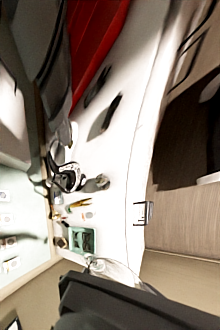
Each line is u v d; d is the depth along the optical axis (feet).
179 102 2.599
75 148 1.675
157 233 2.869
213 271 2.141
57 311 1.339
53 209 2.273
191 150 2.486
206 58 2.485
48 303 1.456
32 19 0.535
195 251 2.602
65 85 0.661
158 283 1.778
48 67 0.628
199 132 2.447
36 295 1.614
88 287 0.303
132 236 1.340
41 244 2.142
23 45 0.581
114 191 1.307
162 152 2.696
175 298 1.552
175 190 2.610
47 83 0.643
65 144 0.914
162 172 2.701
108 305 0.241
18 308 1.448
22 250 1.802
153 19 1.140
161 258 2.527
